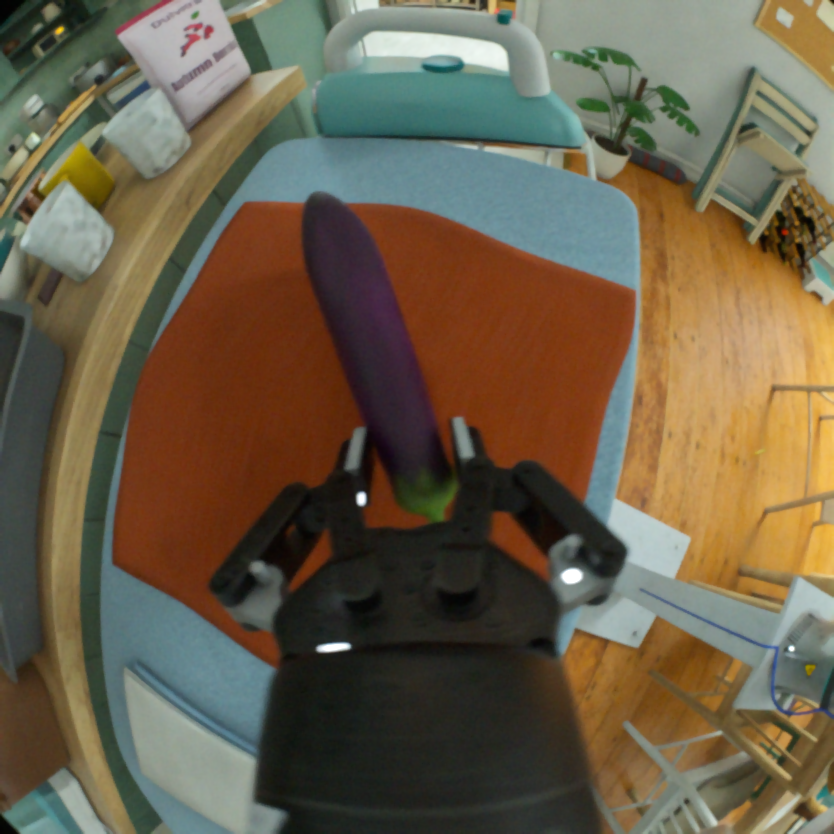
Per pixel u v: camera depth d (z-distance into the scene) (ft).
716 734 1.979
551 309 0.706
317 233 0.604
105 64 1.886
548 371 0.681
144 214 0.752
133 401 0.728
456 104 0.755
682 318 3.688
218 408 0.707
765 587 2.914
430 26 0.522
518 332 0.700
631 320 0.693
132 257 0.714
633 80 2.890
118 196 0.810
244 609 0.296
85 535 0.737
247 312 0.748
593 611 3.100
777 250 3.765
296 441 0.683
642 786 2.402
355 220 0.622
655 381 3.559
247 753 0.505
